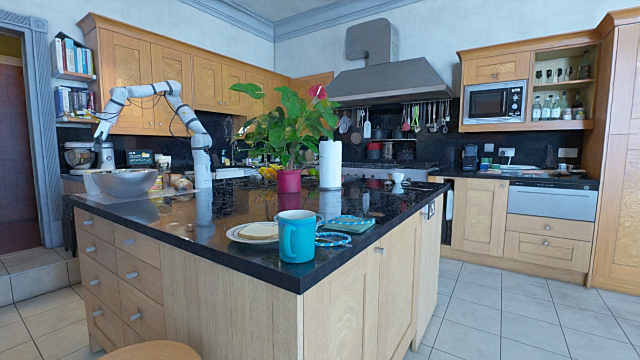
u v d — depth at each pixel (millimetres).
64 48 2337
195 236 739
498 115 2702
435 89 2825
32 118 2336
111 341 1281
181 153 3471
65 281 2217
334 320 713
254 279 630
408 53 3482
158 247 890
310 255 575
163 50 2899
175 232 773
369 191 1533
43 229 2468
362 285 851
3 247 2490
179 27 3357
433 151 3402
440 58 3276
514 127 2639
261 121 1410
